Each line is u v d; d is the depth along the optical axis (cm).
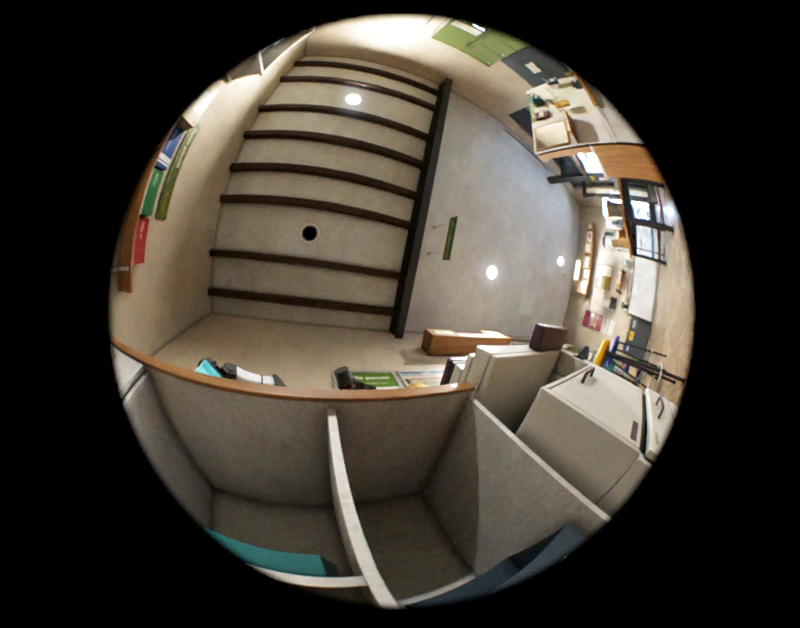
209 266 164.1
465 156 252.9
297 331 211.7
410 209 249.5
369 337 246.1
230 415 28.6
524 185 311.0
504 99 181.1
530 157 300.3
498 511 28.8
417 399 44.6
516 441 33.5
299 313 233.6
